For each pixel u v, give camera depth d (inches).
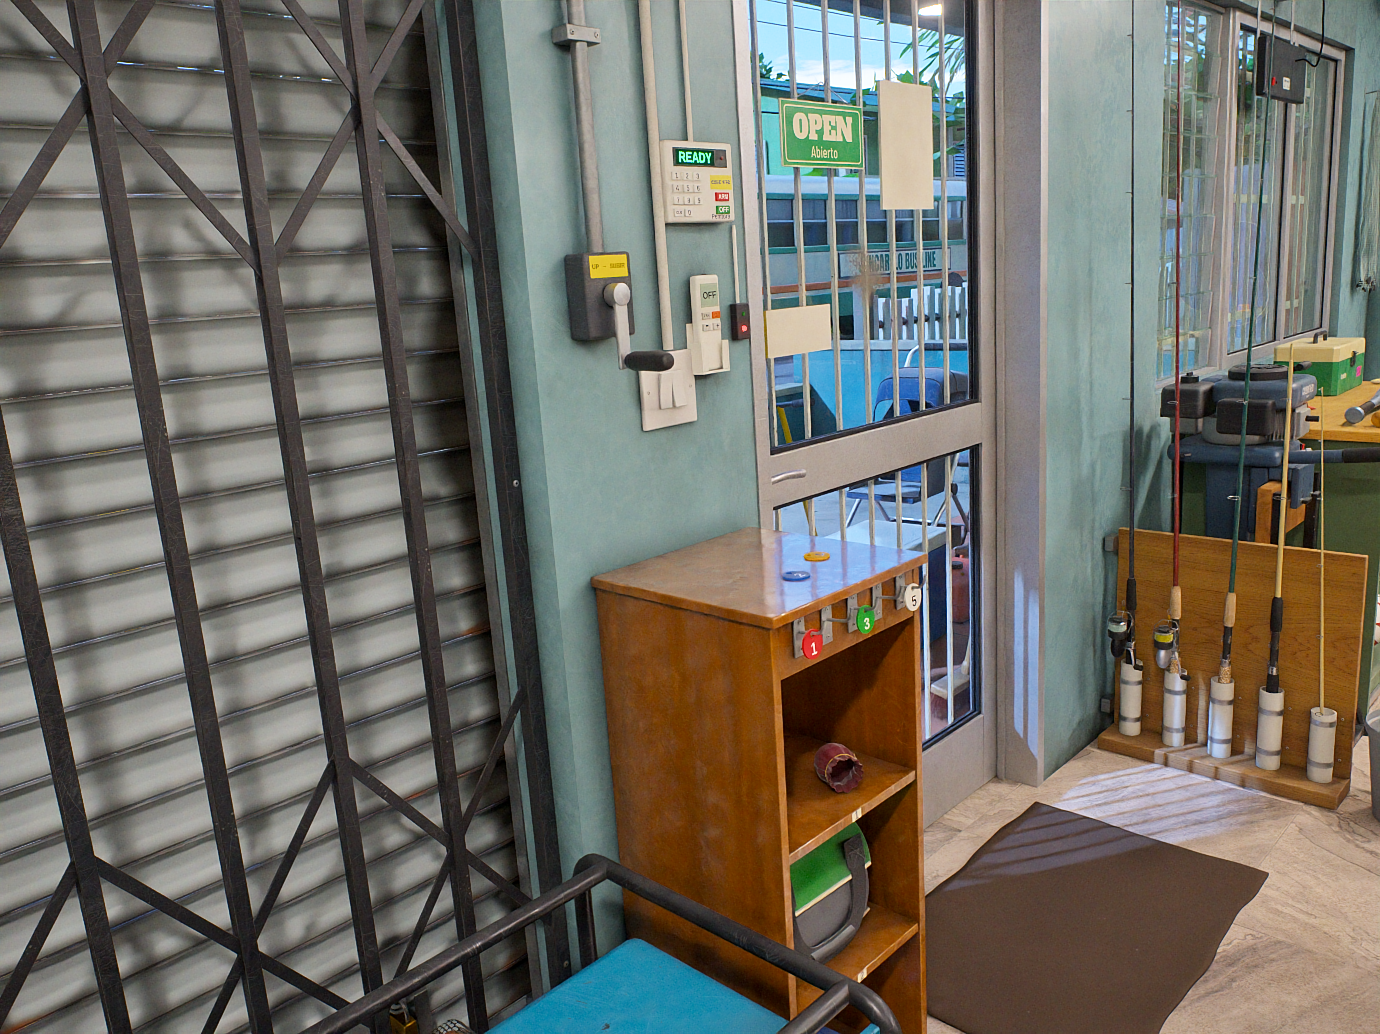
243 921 52.12
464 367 63.12
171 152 51.59
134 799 53.10
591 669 63.66
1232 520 115.33
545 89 56.81
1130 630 114.47
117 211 44.75
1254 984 78.87
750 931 49.25
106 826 52.69
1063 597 110.22
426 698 64.75
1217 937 83.88
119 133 49.36
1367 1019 74.50
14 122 46.27
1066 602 110.88
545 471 59.64
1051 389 103.25
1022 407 102.81
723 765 58.07
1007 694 110.47
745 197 68.76
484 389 62.15
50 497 49.44
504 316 59.39
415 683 64.76
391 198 59.60
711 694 57.58
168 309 52.04
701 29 64.59
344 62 57.43
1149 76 112.07
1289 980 79.02
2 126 45.96
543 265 57.96
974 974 81.84
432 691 59.58
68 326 48.65
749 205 69.12
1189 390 111.58
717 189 65.71
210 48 52.41
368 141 52.52
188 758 55.36
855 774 63.71
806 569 61.01
